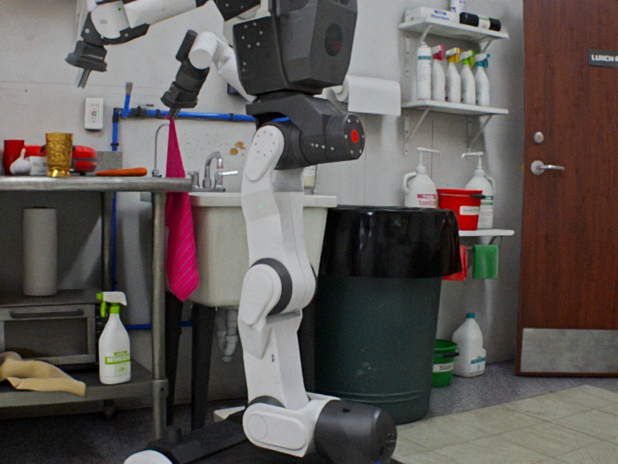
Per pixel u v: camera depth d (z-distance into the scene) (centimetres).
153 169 288.3
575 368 360.1
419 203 347.0
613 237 354.3
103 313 219.9
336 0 186.2
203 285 247.9
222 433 214.4
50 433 261.6
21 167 201.4
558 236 358.2
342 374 287.4
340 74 194.5
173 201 235.4
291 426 187.3
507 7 389.5
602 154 352.9
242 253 251.1
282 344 197.6
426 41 363.0
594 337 358.0
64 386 212.1
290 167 194.0
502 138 391.6
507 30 390.1
